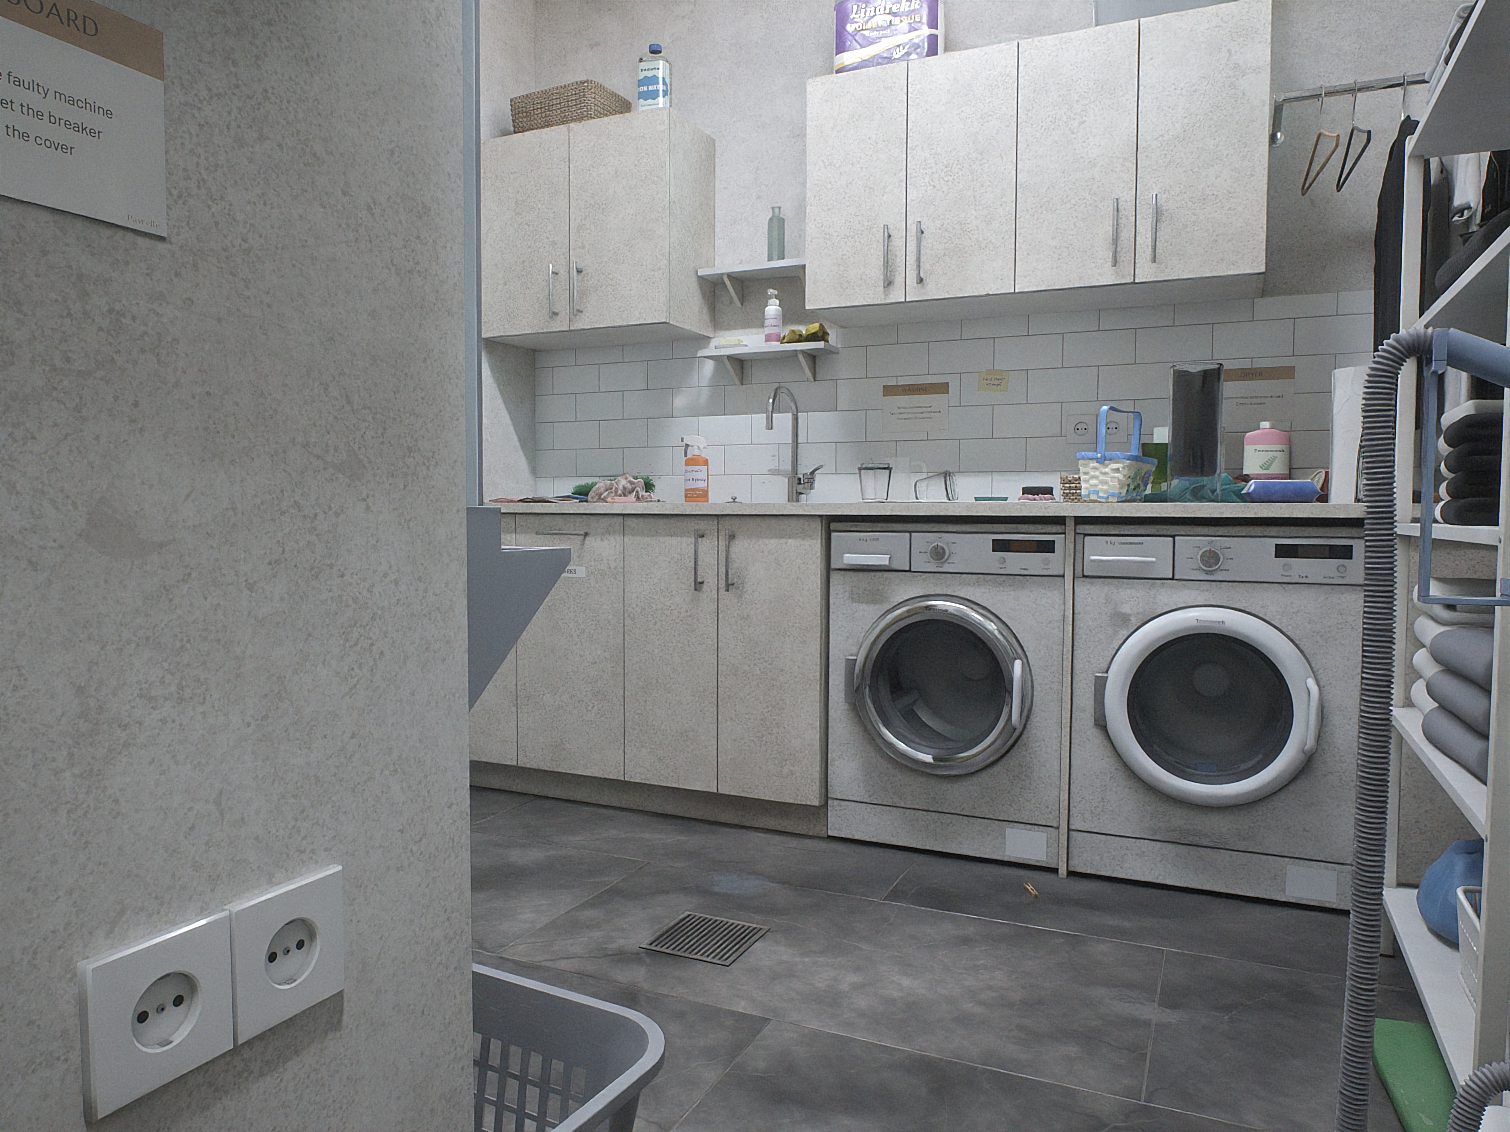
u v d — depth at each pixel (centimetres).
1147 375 289.3
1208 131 250.6
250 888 62.1
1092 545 240.6
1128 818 240.4
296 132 63.6
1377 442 89.4
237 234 60.1
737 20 337.7
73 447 51.8
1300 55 270.1
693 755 285.5
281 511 63.5
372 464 70.1
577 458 371.4
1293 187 272.4
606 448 366.0
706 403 348.4
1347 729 220.5
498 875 246.6
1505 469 119.3
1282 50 271.8
